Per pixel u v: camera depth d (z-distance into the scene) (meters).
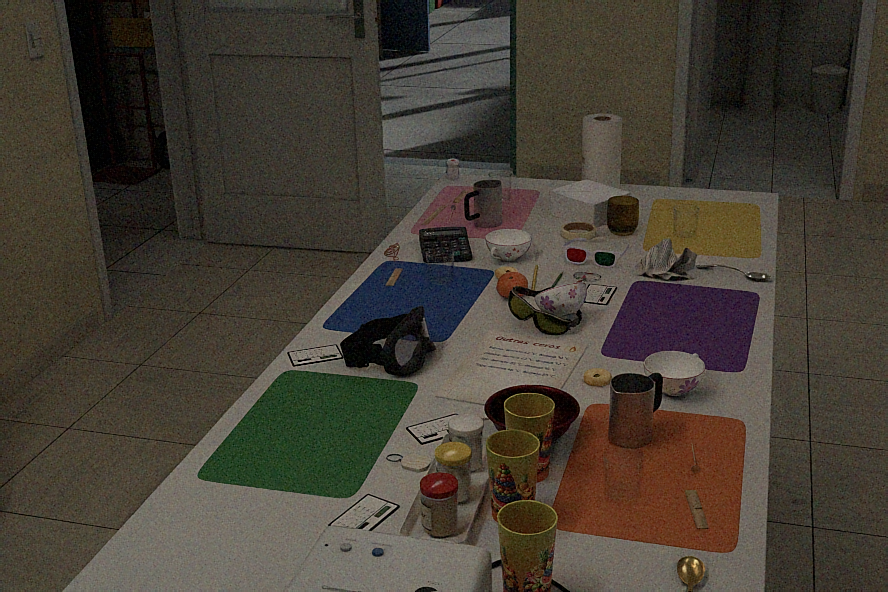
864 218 5.134
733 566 1.600
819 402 3.598
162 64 4.817
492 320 2.379
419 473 1.843
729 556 1.621
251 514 1.749
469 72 8.119
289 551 1.659
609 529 1.686
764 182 5.647
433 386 2.117
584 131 3.005
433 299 2.484
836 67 6.733
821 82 6.744
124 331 4.228
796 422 3.488
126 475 3.310
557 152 5.674
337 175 4.787
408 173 5.943
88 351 4.079
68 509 3.156
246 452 1.914
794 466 3.260
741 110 6.945
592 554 1.633
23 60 3.706
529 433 1.705
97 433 3.538
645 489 1.781
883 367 3.805
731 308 2.399
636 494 1.768
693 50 5.387
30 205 3.808
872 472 3.221
